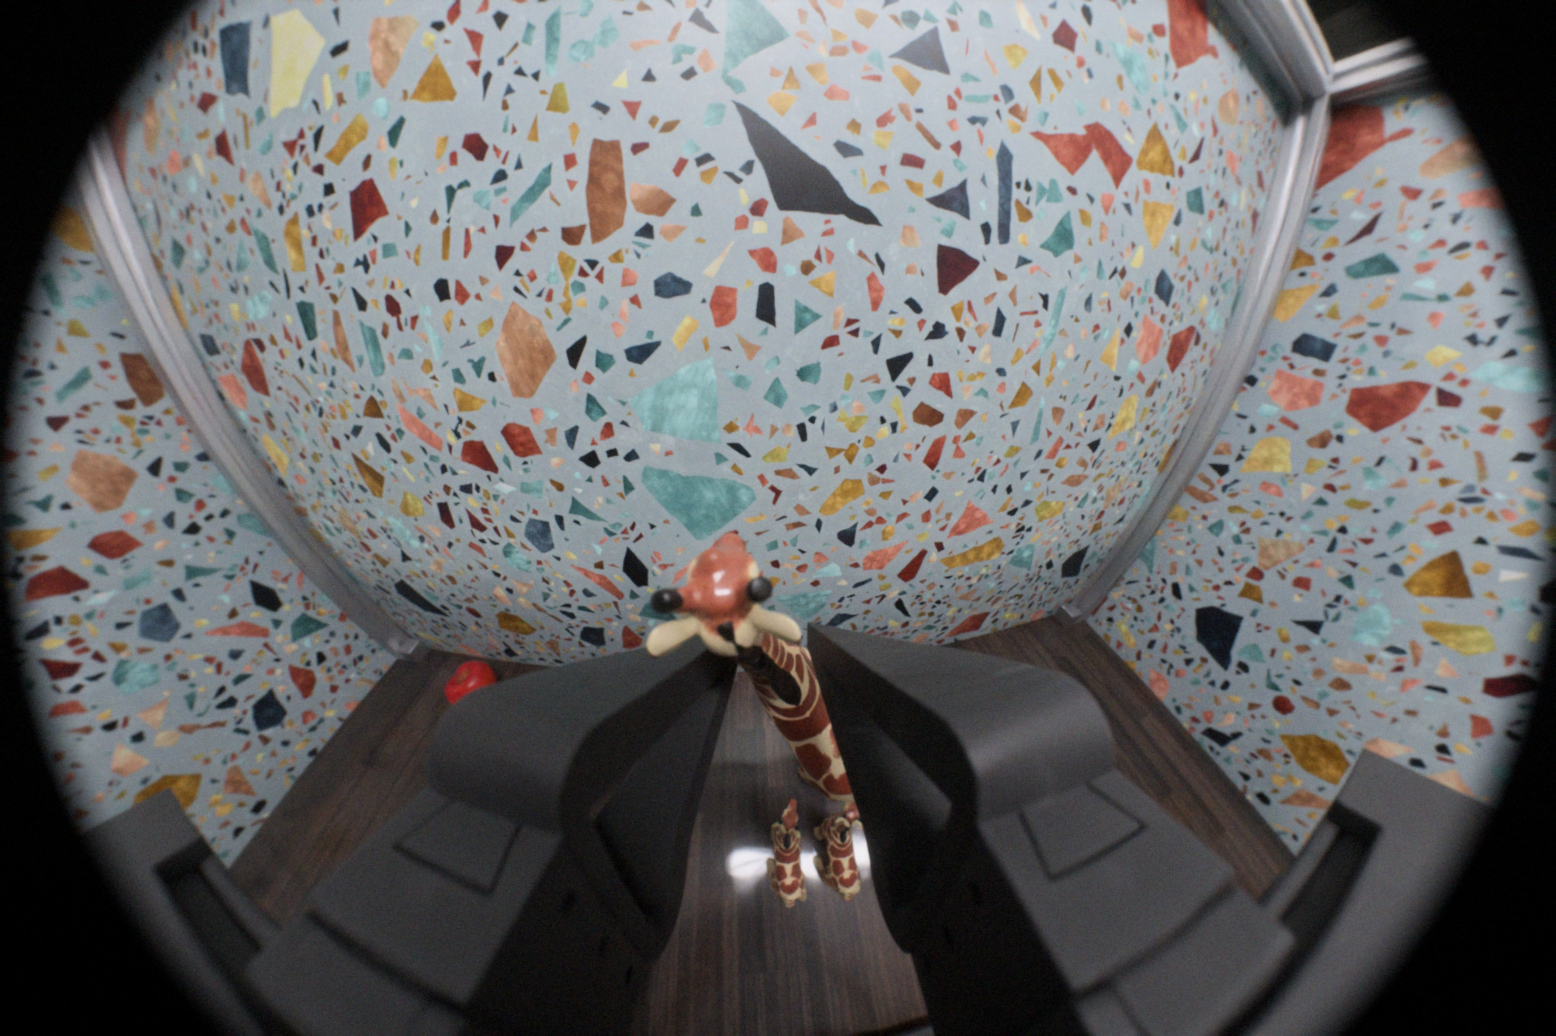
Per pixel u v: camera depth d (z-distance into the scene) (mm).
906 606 374
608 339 175
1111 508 330
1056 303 180
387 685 284
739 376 201
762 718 362
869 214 148
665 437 219
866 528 289
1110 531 363
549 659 386
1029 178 128
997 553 340
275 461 149
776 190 137
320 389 134
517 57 65
